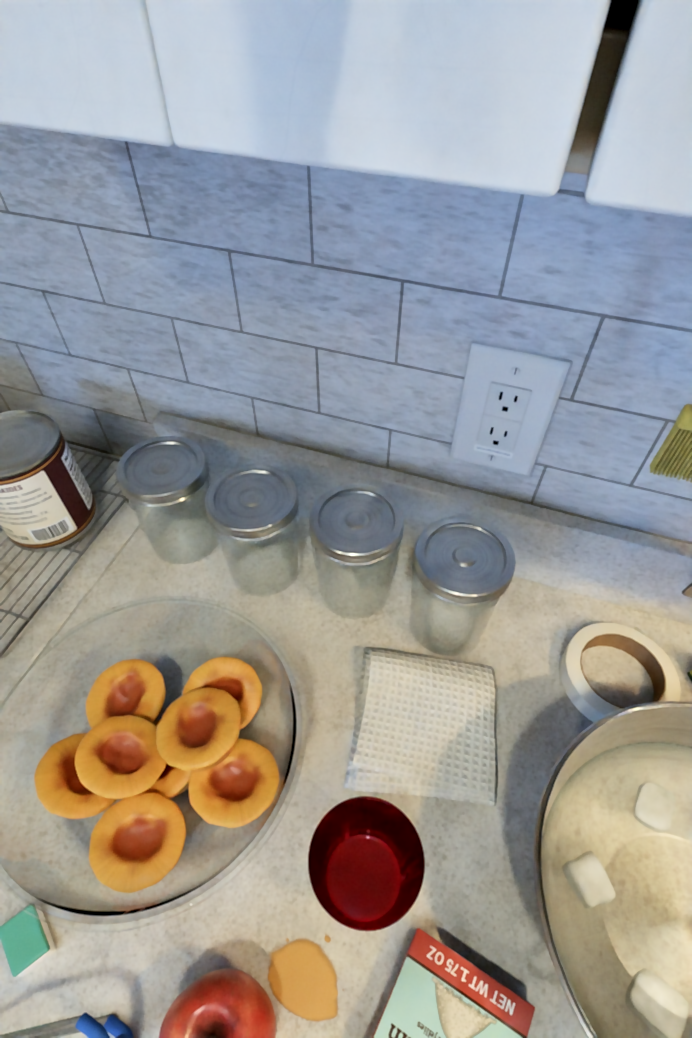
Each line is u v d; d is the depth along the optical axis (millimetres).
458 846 456
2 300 606
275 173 411
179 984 399
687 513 508
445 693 519
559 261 389
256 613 595
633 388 439
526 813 472
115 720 449
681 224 350
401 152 78
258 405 592
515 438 505
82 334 603
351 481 601
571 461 509
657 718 430
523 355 446
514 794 481
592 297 399
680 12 60
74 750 451
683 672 554
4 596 607
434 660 545
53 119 92
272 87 78
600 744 432
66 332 609
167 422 641
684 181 70
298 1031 384
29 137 455
